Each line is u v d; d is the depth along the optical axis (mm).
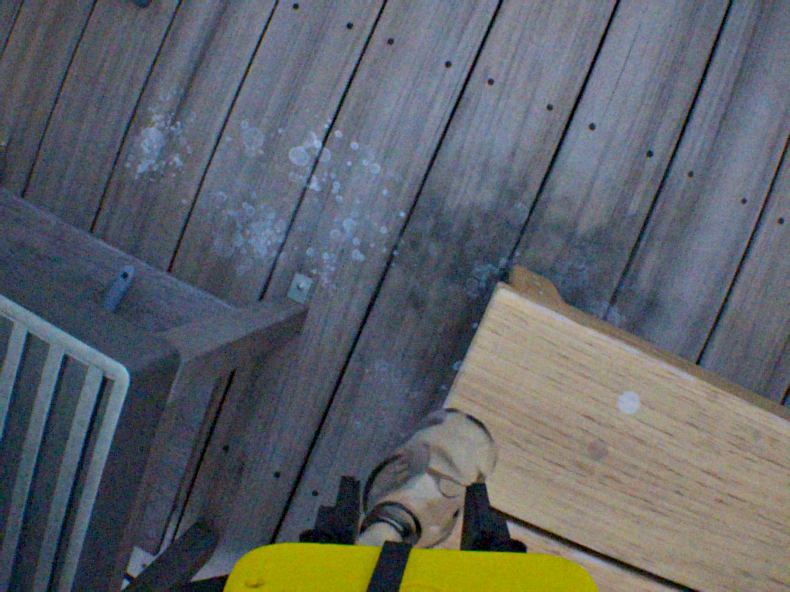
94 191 1083
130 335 602
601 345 407
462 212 1007
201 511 1103
